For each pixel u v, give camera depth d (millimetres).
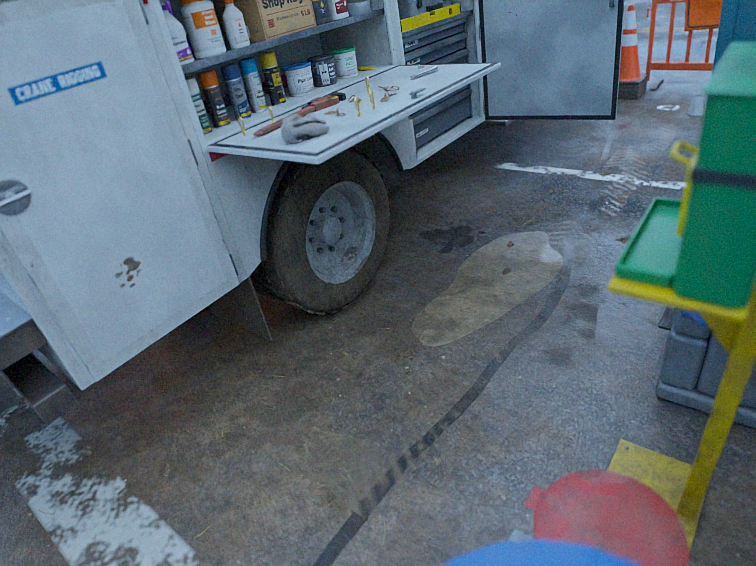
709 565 1260
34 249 1304
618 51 2579
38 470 1935
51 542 1643
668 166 3349
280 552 1505
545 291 2398
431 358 2135
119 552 1579
